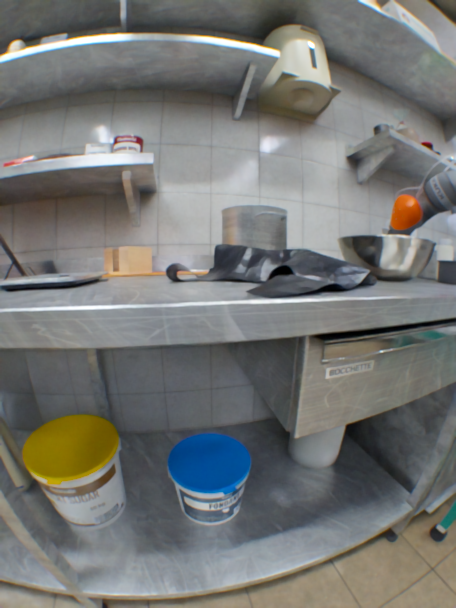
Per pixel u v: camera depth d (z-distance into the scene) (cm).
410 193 111.7
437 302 29.0
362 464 74.2
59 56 46.2
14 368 82.7
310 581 46.9
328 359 25.4
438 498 55.3
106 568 37.4
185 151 84.6
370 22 54.8
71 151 74.5
